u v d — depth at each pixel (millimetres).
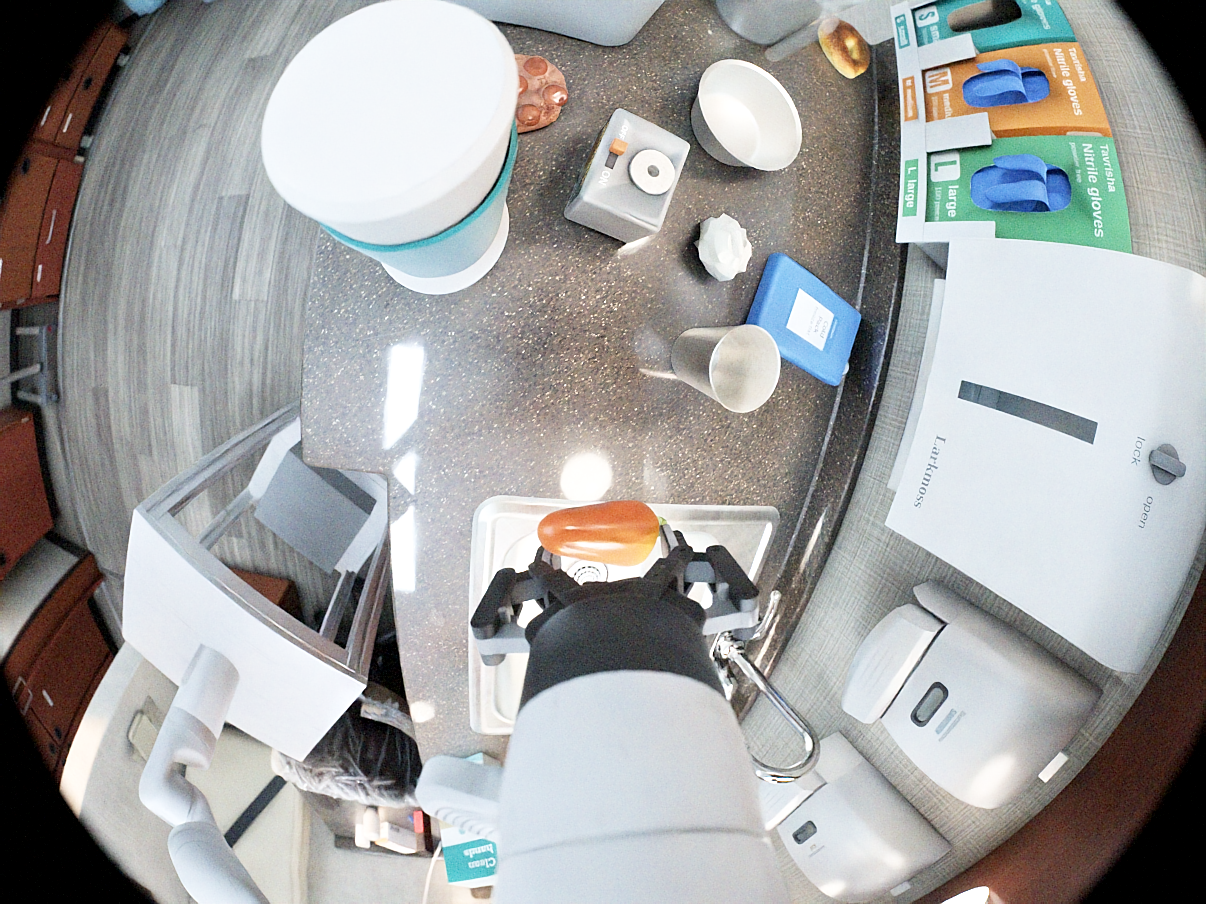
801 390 458
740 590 174
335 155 81
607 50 275
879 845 203
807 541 506
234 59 501
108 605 725
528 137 286
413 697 408
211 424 902
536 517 385
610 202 263
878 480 430
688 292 376
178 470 871
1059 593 143
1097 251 115
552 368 356
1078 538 138
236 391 918
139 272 620
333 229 125
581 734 79
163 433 816
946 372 263
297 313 942
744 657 467
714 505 462
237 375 907
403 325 302
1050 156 145
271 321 913
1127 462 105
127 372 687
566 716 87
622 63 284
